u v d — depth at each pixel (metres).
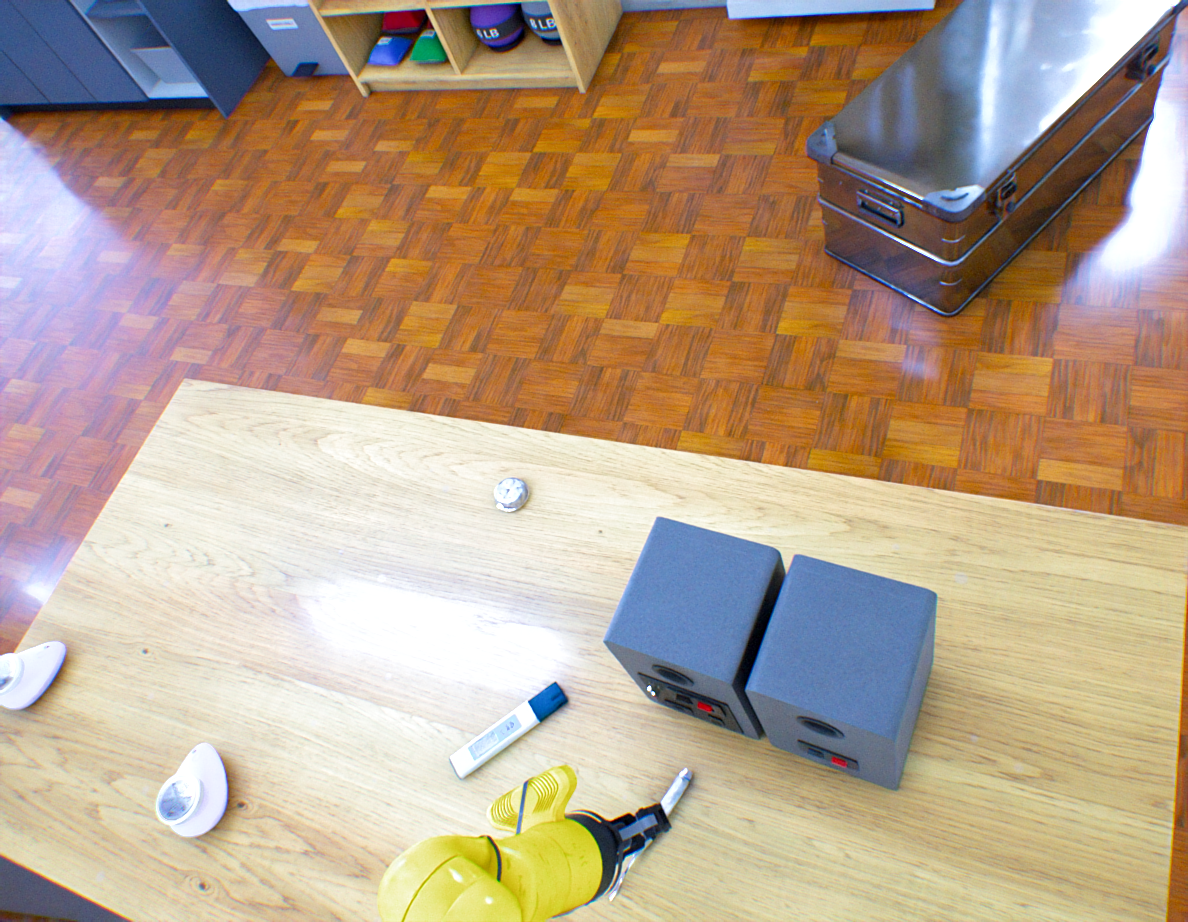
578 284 2.498
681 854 0.964
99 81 3.498
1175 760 0.879
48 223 3.451
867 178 1.947
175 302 2.972
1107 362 1.936
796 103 2.620
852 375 2.100
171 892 1.106
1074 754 0.907
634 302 2.406
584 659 1.108
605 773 1.030
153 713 1.247
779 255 2.347
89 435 2.755
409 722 1.132
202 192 3.258
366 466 1.366
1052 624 0.976
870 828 0.925
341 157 3.125
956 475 1.903
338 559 1.292
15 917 1.497
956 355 2.049
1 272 3.369
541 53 2.968
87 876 1.149
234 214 3.132
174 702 1.247
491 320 2.522
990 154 1.866
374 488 1.340
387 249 2.805
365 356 2.591
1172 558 0.975
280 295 2.838
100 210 3.392
